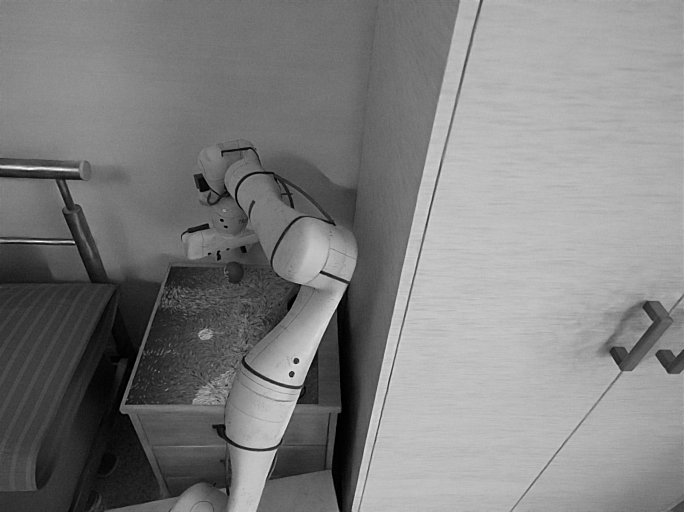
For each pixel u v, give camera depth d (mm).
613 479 1017
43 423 843
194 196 1137
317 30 896
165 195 1132
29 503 907
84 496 1086
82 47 904
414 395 773
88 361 1031
